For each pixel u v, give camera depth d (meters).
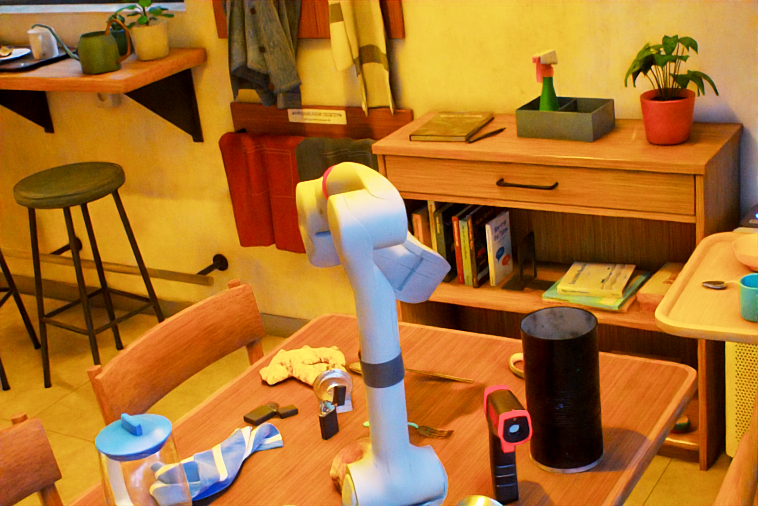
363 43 3.136
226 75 3.478
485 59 3.008
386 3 3.074
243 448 1.675
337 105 3.308
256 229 3.508
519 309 2.891
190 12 3.457
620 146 2.666
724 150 2.605
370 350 1.280
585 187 2.664
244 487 1.611
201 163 3.668
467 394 1.780
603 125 2.754
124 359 1.910
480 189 2.813
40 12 3.782
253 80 3.252
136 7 3.343
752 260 2.037
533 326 1.565
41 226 4.196
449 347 1.934
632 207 2.622
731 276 2.062
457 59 3.050
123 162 3.849
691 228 2.880
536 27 2.900
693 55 2.721
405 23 3.090
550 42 2.896
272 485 1.607
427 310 3.209
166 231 3.869
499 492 1.496
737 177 2.749
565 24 2.857
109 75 3.256
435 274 1.643
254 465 1.661
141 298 3.597
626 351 3.113
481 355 1.894
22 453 1.734
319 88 3.318
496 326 3.304
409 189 2.922
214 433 1.760
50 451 1.765
